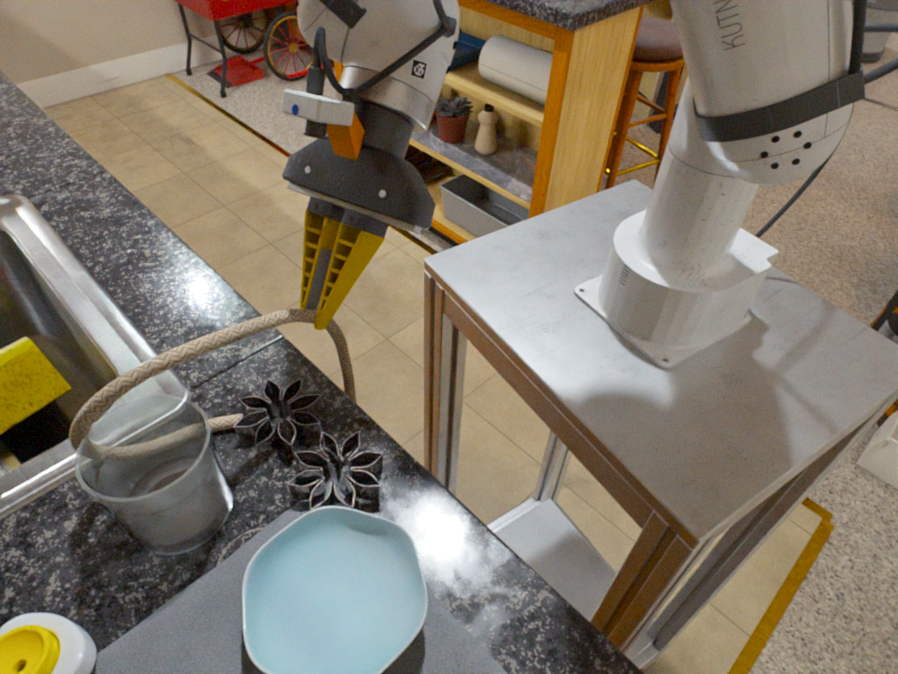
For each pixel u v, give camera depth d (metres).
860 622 1.297
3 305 0.762
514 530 1.154
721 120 0.337
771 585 1.347
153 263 0.660
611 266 0.560
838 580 1.361
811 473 0.672
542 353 0.554
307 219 0.489
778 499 0.737
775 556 1.395
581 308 0.599
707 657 1.236
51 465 0.476
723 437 0.493
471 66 1.823
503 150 1.980
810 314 0.604
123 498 0.460
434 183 2.298
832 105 0.315
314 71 0.410
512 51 1.631
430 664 0.383
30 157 0.809
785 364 0.554
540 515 1.178
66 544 0.433
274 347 0.577
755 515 0.772
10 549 0.430
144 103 2.929
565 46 1.382
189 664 0.378
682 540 0.446
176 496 0.463
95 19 2.836
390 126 0.454
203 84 3.106
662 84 2.774
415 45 0.436
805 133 0.330
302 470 0.469
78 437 0.401
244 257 2.111
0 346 0.784
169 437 0.487
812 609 1.313
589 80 1.519
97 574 0.419
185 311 0.608
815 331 0.587
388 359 1.792
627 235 0.563
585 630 0.403
